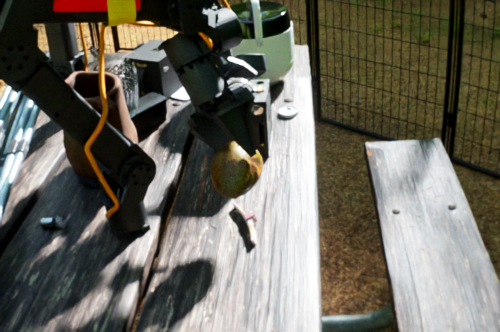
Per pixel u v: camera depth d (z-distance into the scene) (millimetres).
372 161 1475
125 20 724
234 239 779
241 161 753
